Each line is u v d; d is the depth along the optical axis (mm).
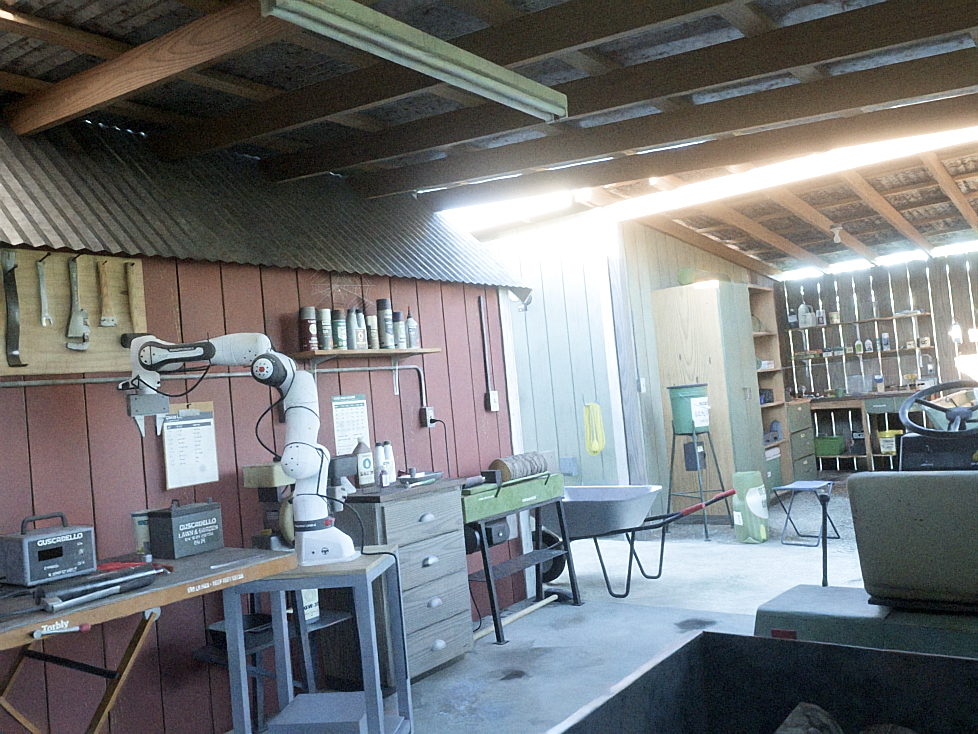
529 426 6948
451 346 4592
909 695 1543
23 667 2691
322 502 2732
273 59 3038
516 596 4846
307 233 3978
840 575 4777
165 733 3055
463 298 4719
